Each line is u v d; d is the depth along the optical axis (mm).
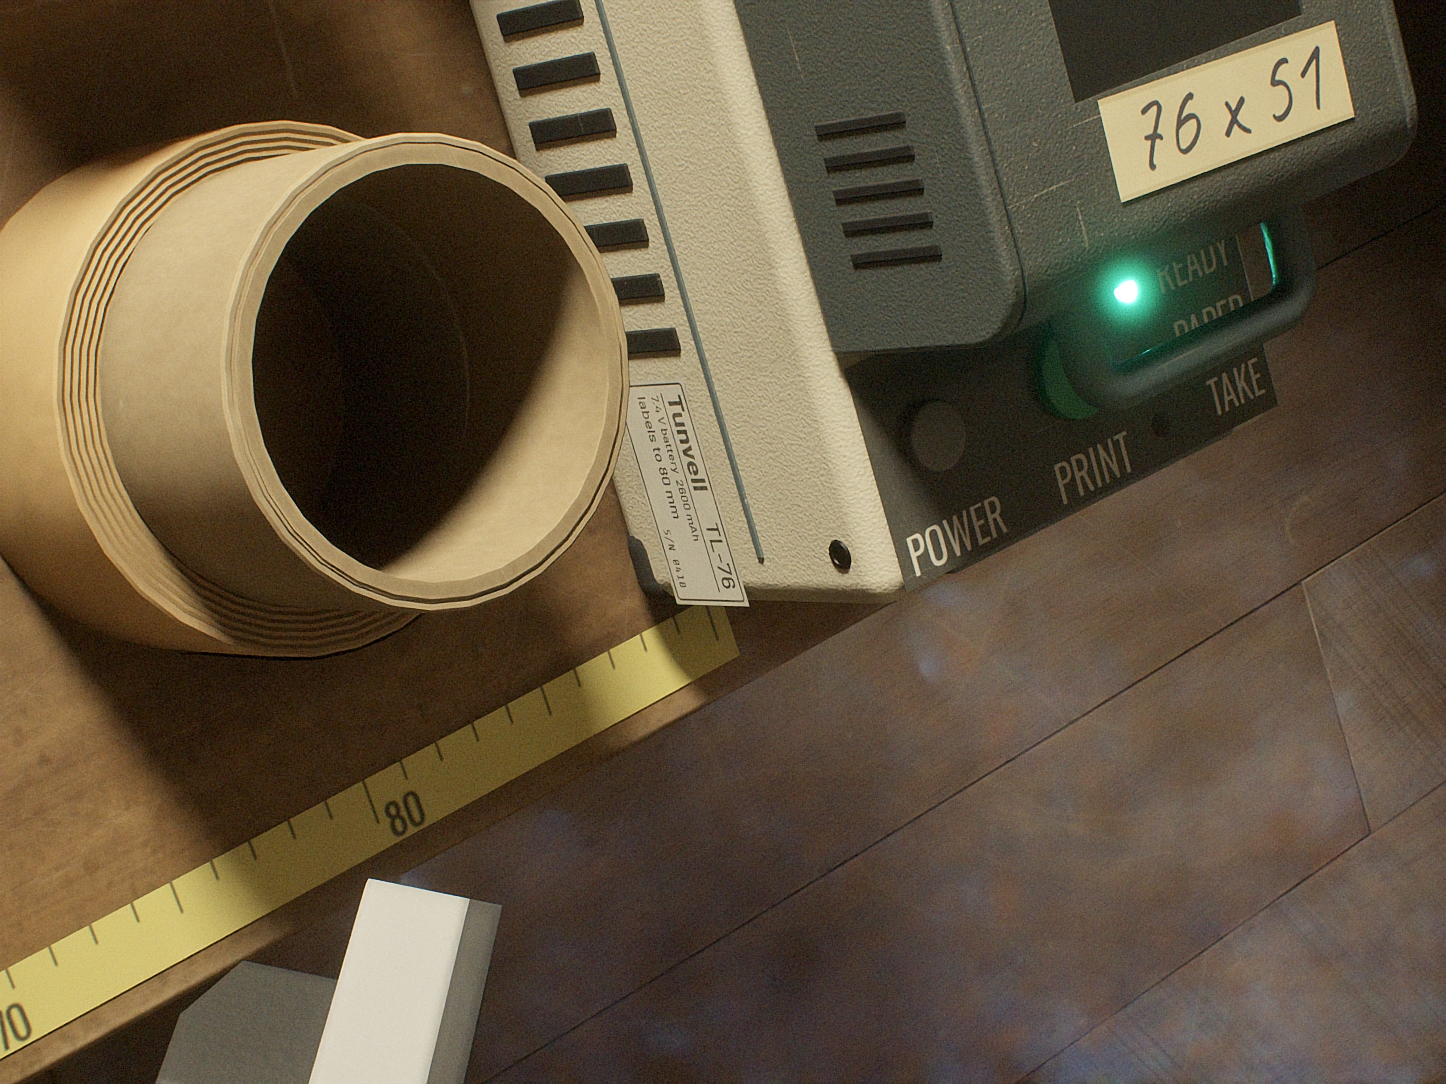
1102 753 1997
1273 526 2092
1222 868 2066
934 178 582
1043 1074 1969
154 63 636
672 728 1789
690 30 617
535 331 604
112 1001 632
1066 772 1978
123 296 574
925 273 593
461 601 568
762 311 632
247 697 650
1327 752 2128
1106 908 2001
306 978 149
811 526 646
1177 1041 2042
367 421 655
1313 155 628
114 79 630
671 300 655
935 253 588
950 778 1918
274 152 599
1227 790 2068
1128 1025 2014
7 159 616
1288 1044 2107
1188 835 2046
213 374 541
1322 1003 2127
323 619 606
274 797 654
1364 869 2152
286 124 600
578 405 595
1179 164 603
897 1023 1894
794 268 623
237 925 649
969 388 648
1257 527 2083
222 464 545
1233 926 2073
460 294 619
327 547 551
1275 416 2093
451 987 144
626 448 687
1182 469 2039
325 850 661
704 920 1804
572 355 596
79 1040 627
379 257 628
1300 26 625
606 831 1761
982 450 650
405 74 672
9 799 618
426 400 637
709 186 631
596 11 638
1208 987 2059
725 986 1814
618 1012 1767
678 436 669
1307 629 2114
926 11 567
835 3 585
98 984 629
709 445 663
